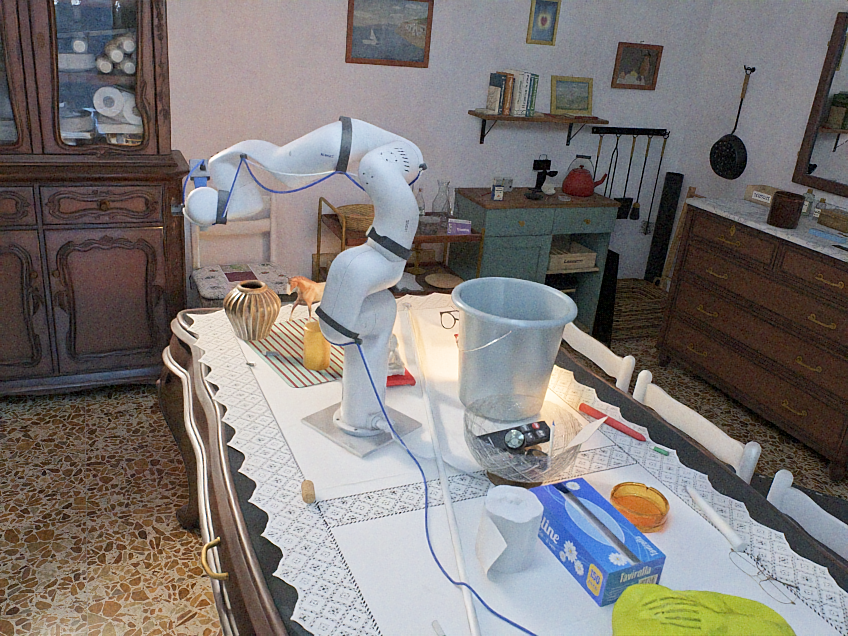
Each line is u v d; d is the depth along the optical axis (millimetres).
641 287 4548
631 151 4178
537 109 3898
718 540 1350
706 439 1799
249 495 1354
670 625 1043
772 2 3715
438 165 3798
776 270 3221
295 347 1945
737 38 3935
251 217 3518
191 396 1883
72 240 2814
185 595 2161
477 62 3664
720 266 3508
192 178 1594
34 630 1993
